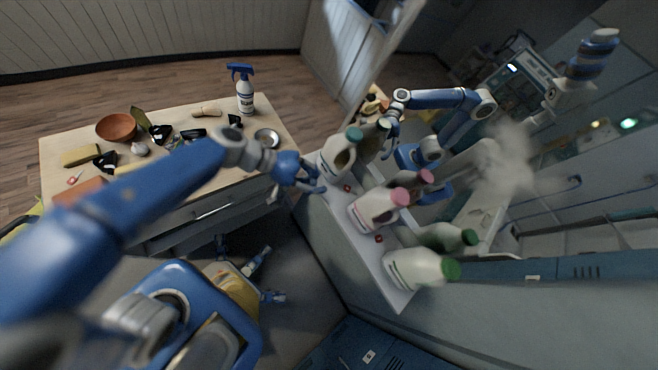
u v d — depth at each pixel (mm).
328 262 1219
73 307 133
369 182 561
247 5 1788
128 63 1601
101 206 154
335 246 999
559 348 288
